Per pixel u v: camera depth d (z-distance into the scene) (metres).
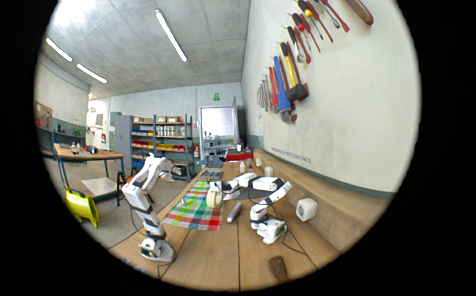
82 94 2.077
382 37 0.067
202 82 3.552
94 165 1.675
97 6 0.590
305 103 0.468
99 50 1.383
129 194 0.146
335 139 0.271
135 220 0.644
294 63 0.530
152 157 0.313
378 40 0.083
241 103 3.479
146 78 2.913
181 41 1.845
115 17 0.957
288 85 0.628
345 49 0.207
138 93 3.748
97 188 0.706
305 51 0.418
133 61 2.078
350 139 0.204
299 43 0.451
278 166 0.638
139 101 3.656
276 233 0.176
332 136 0.287
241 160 1.438
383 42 0.069
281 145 0.752
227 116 15.678
